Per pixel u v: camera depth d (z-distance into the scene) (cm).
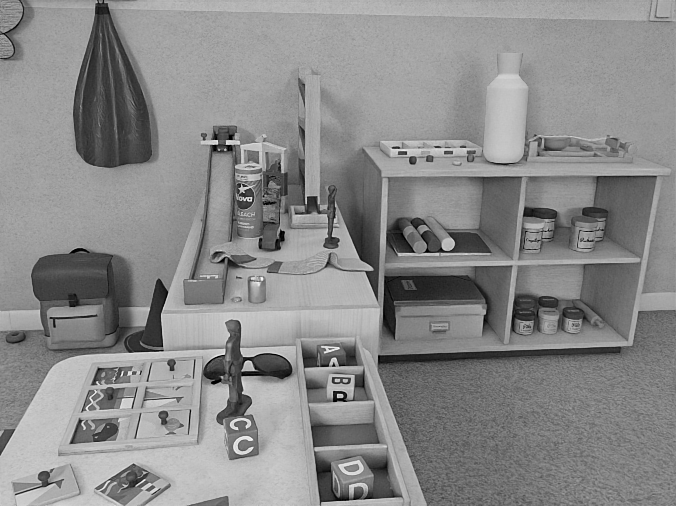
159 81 209.2
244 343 125.3
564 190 234.9
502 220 212.4
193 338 123.8
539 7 215.4
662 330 238.9
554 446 171.1
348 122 220.3
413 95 219.9
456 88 220.7
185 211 223.7
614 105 228.9
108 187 218.1
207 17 204.8
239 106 214.5
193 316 122.4
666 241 248.3
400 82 218.0
